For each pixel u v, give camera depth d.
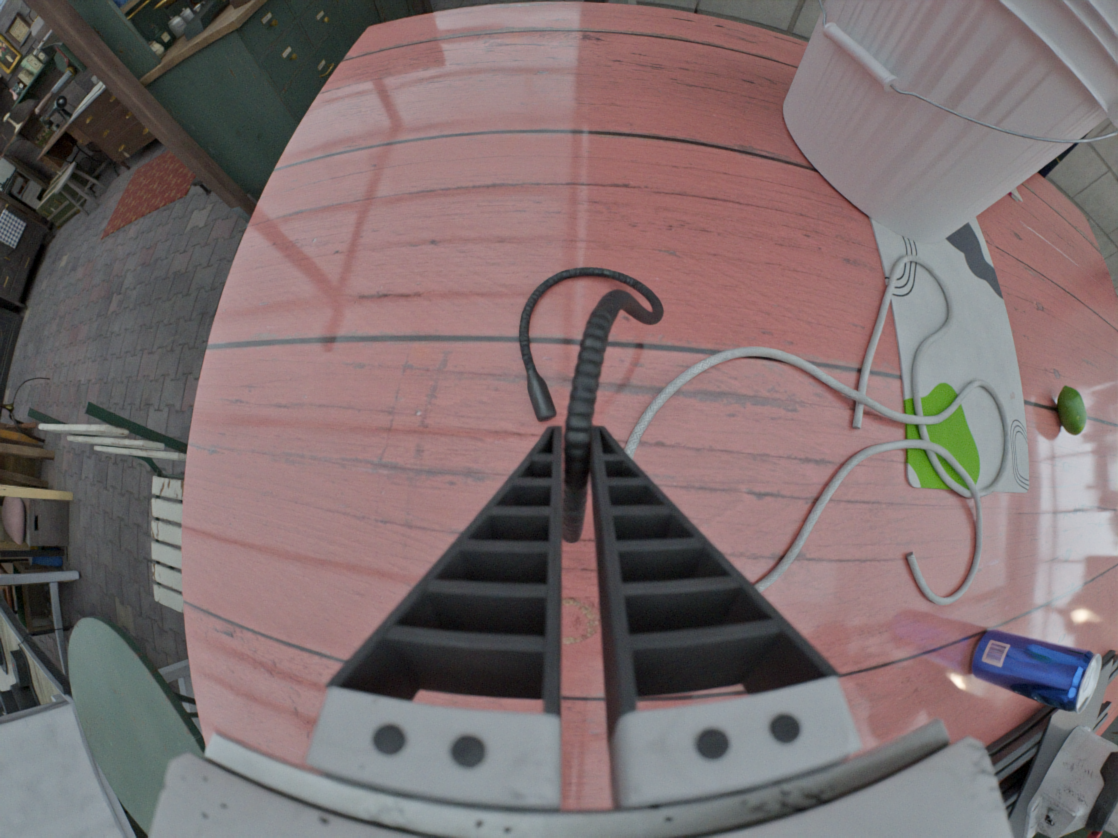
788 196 0.314
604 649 0.066
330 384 0.290
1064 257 0.317
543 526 0.081
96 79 0.834
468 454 0.279
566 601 0.261
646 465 0.275
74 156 1.220
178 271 1.336
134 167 1.596
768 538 0.264
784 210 0.311
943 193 0.223
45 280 1.497
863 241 0.306
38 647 0.395
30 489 0.841
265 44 0.660
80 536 1.109
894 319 0.289
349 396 0.288
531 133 0.329
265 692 0.246
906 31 0.128
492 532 0.082
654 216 0.309
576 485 0.110
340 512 0.273
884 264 0.298
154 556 0.634
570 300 0.296
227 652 0.252
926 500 0.263
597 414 0.281
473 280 0.301
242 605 0.260
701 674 0.058
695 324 0.291
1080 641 0.209
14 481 0.884
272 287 0.308
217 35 0.501
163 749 0.340
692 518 0.268
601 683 0.250
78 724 0.339
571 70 0.350
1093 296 0.305
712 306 0.294
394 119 0.342
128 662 0.369
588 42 0.363
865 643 0.245
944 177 0.207
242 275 0.313
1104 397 0.271
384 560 0.267
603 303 0.117
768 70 0.355
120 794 0.294
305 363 0.294
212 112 0.785
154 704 0.358
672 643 0.052
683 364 0.286
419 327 0.296
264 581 0.264
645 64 0.352
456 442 0.280
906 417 0.261
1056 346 0.286
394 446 0.280
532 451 0.100
